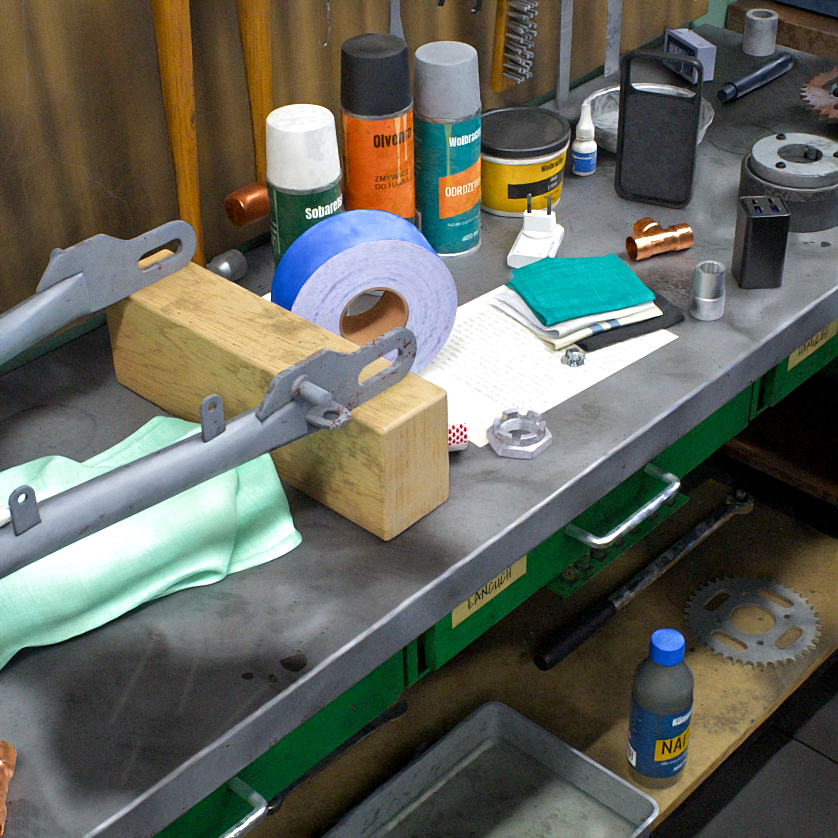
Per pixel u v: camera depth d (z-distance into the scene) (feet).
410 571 3.719
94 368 4.456
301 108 4.326
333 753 6.063
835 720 7.067
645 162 5.143
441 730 6.184
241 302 4.084
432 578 3.697
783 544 7.053
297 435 3.550
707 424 4.685
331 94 4.922
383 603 3.630
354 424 3.670
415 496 3.809
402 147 4.494
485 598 4.104
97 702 3.392
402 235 4.112
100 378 4.414
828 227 5.015
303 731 3.713
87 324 4.624
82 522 3.227
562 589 6.821
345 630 3.559
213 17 4.444
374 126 4.425
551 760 5.930
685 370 4.384
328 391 3.582
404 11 5.022
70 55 4.133
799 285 4.744
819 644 6.529
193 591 3.677
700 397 4.333
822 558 6.970
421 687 6.377
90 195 4.366
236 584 3.694
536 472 4.020
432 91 4.610
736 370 4.436
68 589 3.621
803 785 6.764
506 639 6.594
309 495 3.948
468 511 3.897
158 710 3.369
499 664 6.475
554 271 4.740
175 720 3.344
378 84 4.360
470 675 6.427
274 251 4.478
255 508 3.873
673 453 4.592
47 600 3.576
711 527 7.071
